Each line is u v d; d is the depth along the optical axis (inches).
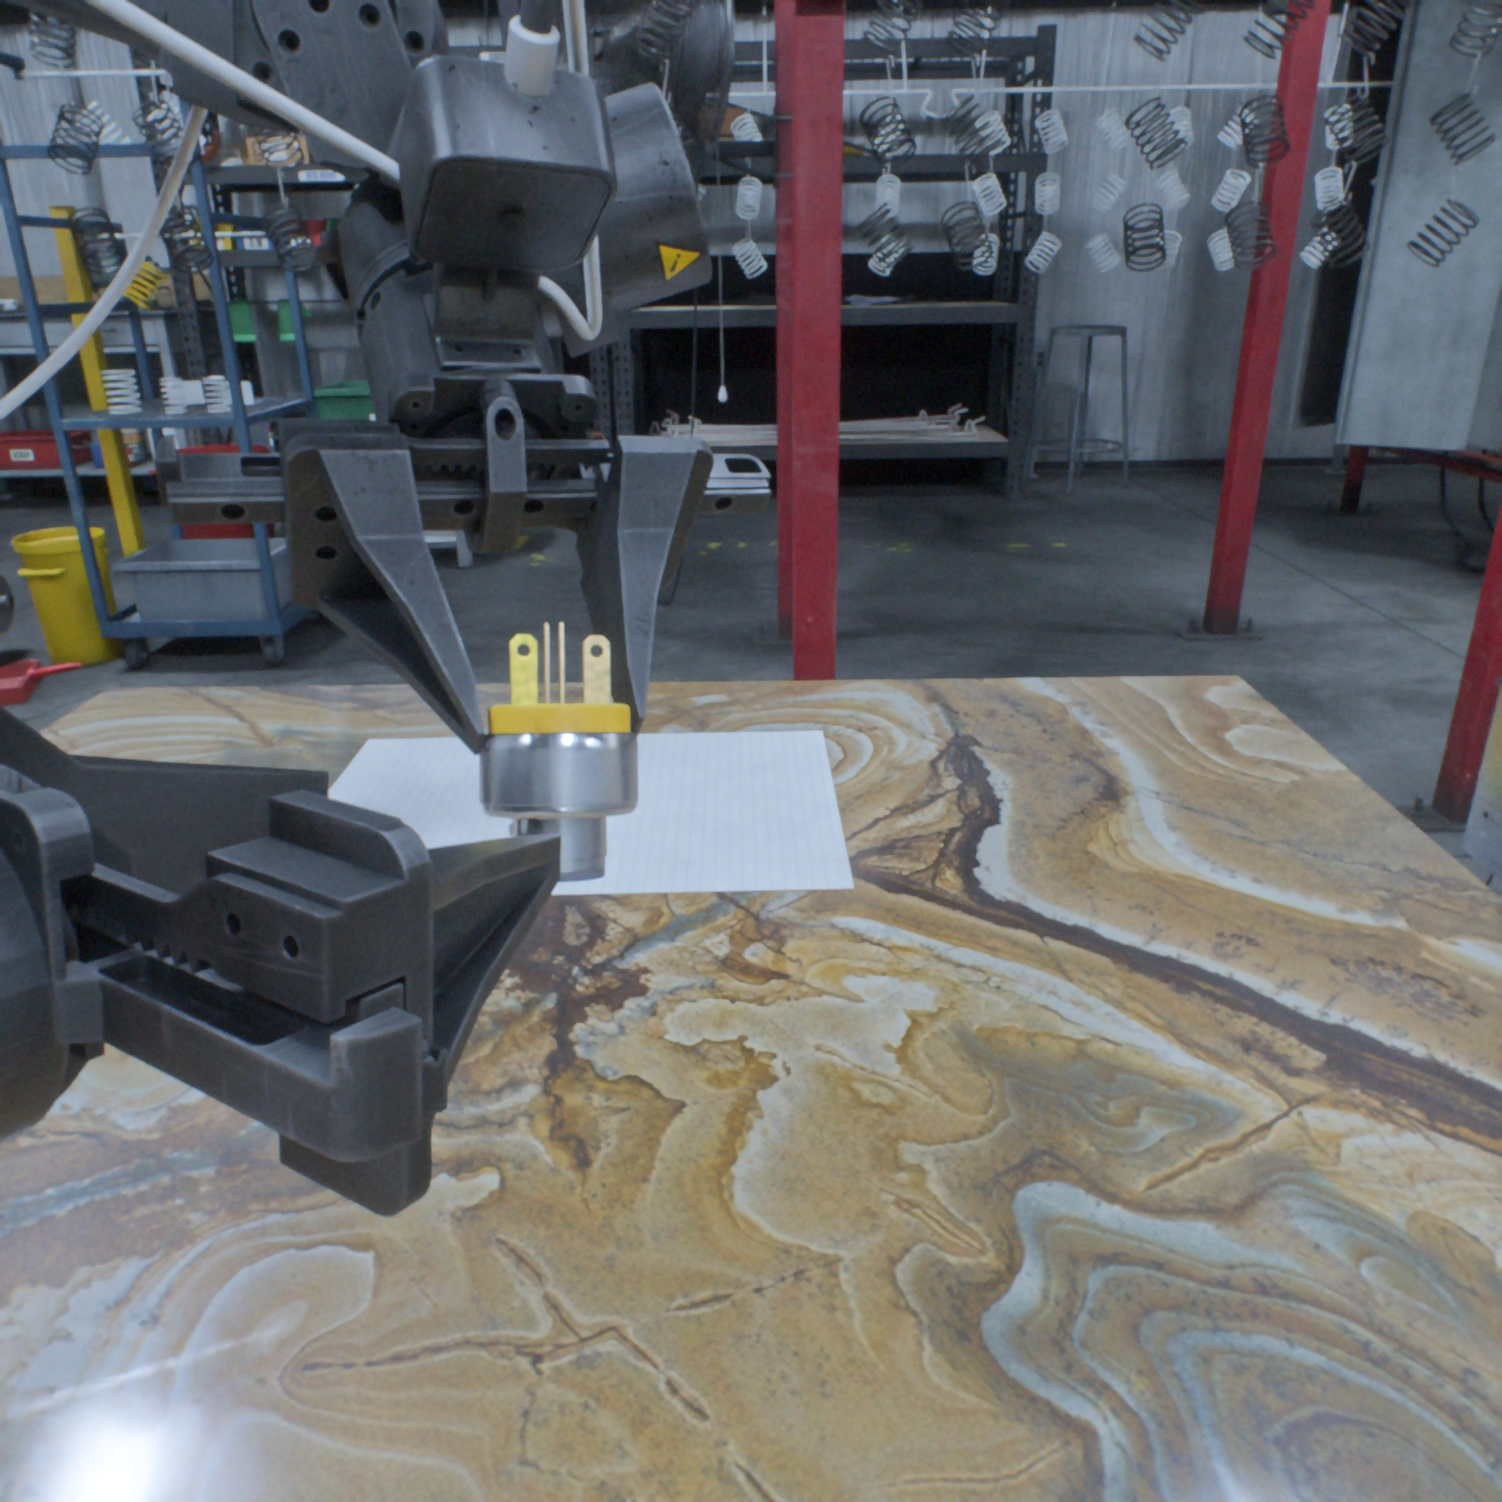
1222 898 21.76
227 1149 15.86
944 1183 15.08
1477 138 142.99
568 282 14.36
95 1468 11.62
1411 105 145.67
